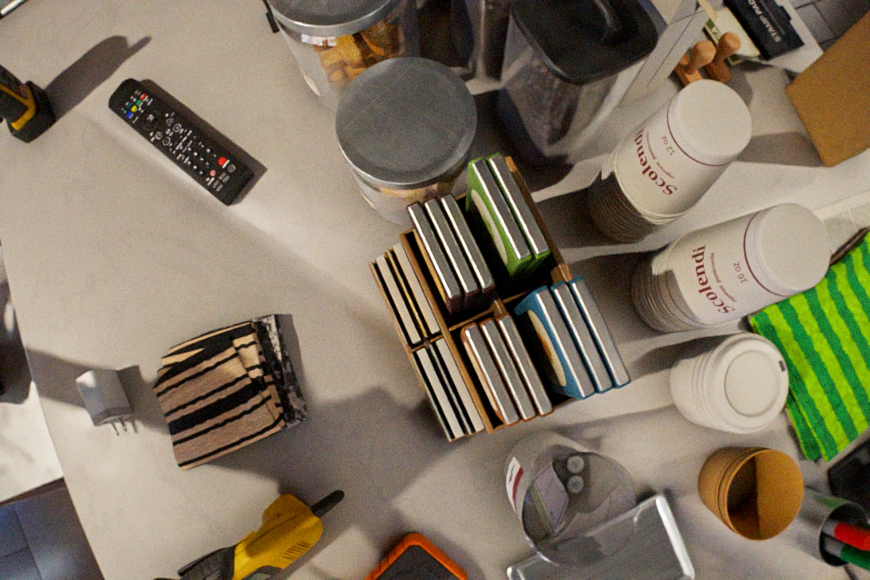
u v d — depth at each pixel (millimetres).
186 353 527
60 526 1377
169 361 530
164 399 528
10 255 575
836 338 494
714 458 487
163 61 598
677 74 557
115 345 551
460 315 507
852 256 495
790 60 559
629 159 415
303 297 547
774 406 423
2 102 509
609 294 532
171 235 564
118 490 528
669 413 512
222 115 582
